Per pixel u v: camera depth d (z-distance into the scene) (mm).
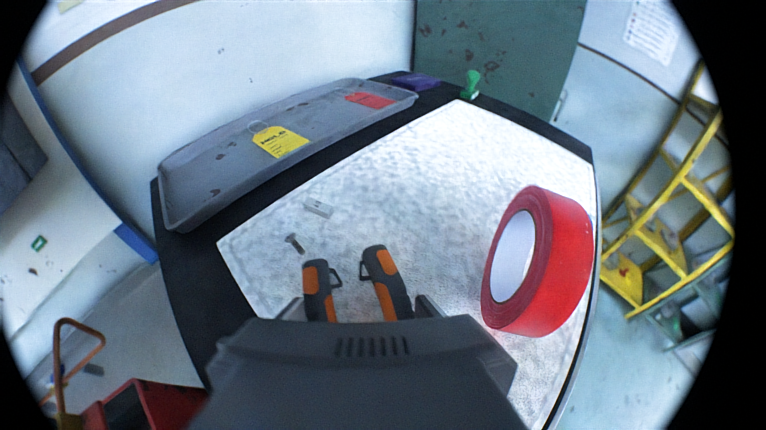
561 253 75
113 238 273
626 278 783
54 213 139
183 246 196
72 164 149
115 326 264
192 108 303
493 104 426
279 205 224
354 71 518
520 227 138
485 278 154
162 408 119
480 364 51
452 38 487
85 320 226
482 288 153
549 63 344
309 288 135
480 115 367
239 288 168
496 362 56
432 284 162
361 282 167
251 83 360
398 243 189
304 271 144
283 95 426
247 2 253
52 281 146
